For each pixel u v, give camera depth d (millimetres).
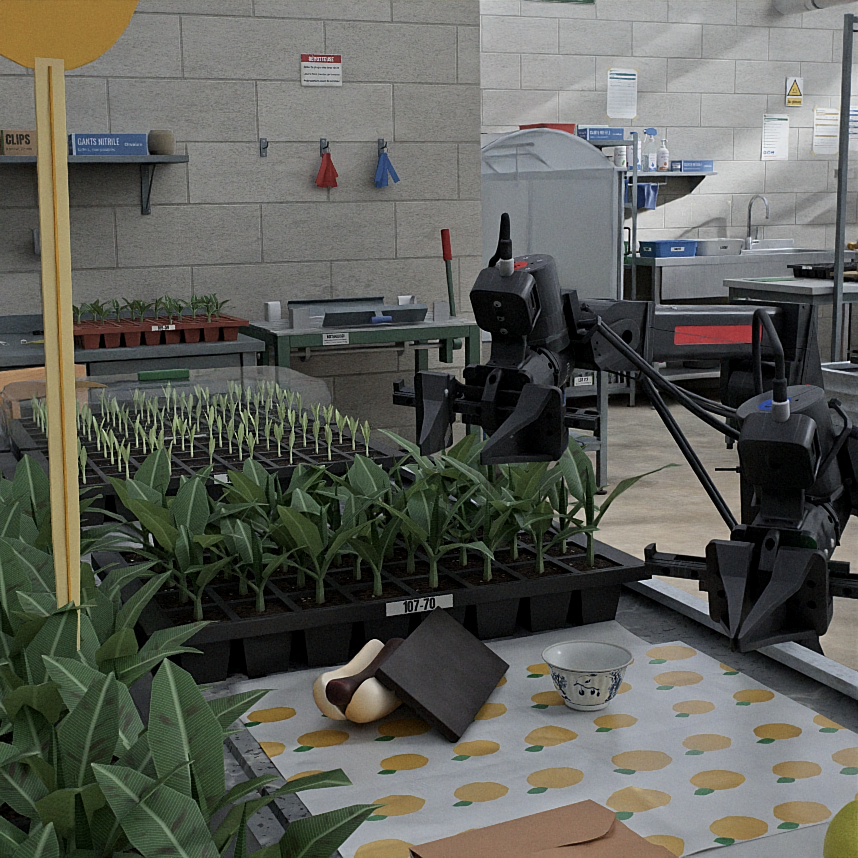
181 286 4633
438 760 1062
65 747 745
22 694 810
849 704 1160
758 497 952
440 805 984
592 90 8138
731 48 8475
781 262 8131
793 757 1057
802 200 8870
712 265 7940
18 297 4427
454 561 1436
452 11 4863
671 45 8303
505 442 998
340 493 1430
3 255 4388
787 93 8688
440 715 1097
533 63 7957
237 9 4560
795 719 1134
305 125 4715
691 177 8489
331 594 1322
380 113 4816
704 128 8489
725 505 1152
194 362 4012
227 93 4591
